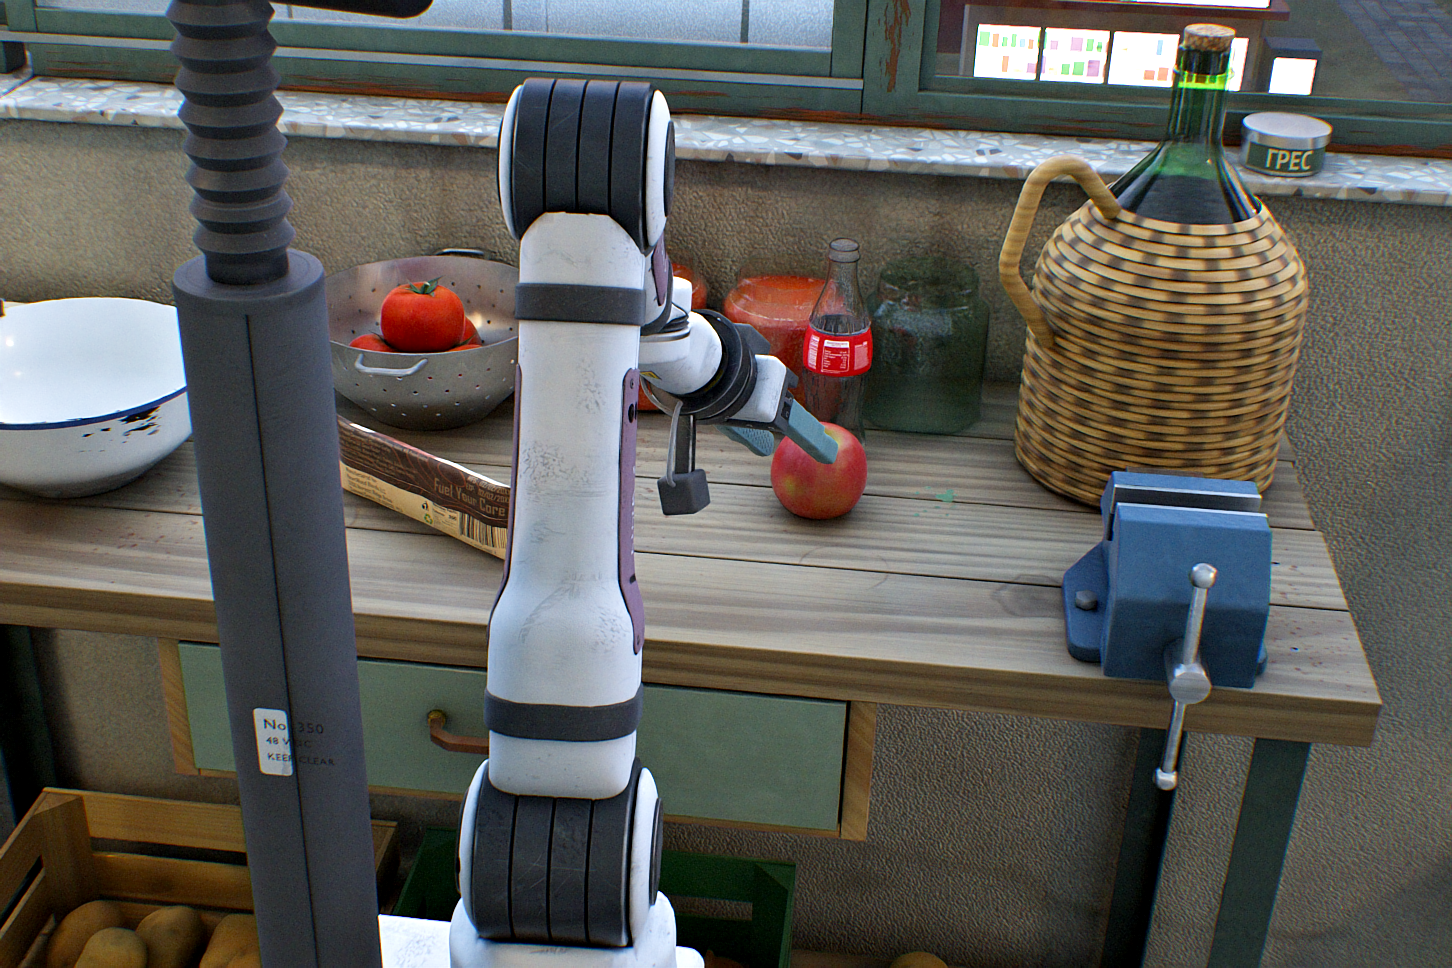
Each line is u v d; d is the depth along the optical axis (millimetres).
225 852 1901
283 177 613
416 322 1382
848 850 1793
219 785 1857
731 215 1486
